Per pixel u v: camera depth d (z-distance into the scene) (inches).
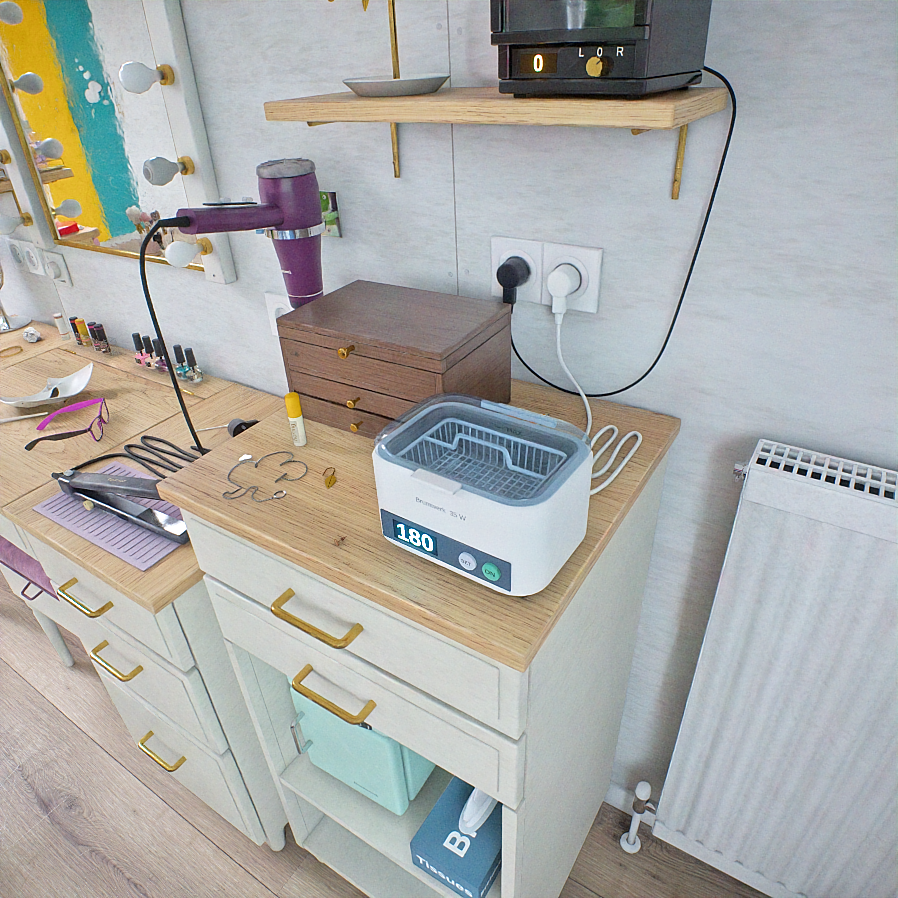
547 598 21.99
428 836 35.64
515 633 20.76
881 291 24.85
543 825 31.54
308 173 34.52
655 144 26.89
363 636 25.77
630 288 30.55
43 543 38.44
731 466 32.02
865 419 27.44
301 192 34.30
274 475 29.06
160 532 34.93
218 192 42.82
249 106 37.97
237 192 42.00
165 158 39.81
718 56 24.12
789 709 32.42
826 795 34.02
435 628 21.87
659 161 27.13
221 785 42.61
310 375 31.43
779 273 26.63
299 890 46.80
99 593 36.73
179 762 44.19
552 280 30.94
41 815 52.08
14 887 47.26
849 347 26.46
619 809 50.90
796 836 36.51
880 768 31.23
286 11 33.47
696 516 34.54
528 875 31.93
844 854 35.08
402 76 29.75
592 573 25.77
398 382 28.53
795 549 28.08
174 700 38.76
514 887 29.86
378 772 36.82
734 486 32.45
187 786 48.79
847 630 28.70
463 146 31.74
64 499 38.74
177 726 41.87
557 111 21.26
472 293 35.66
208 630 35.66
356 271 39.58
